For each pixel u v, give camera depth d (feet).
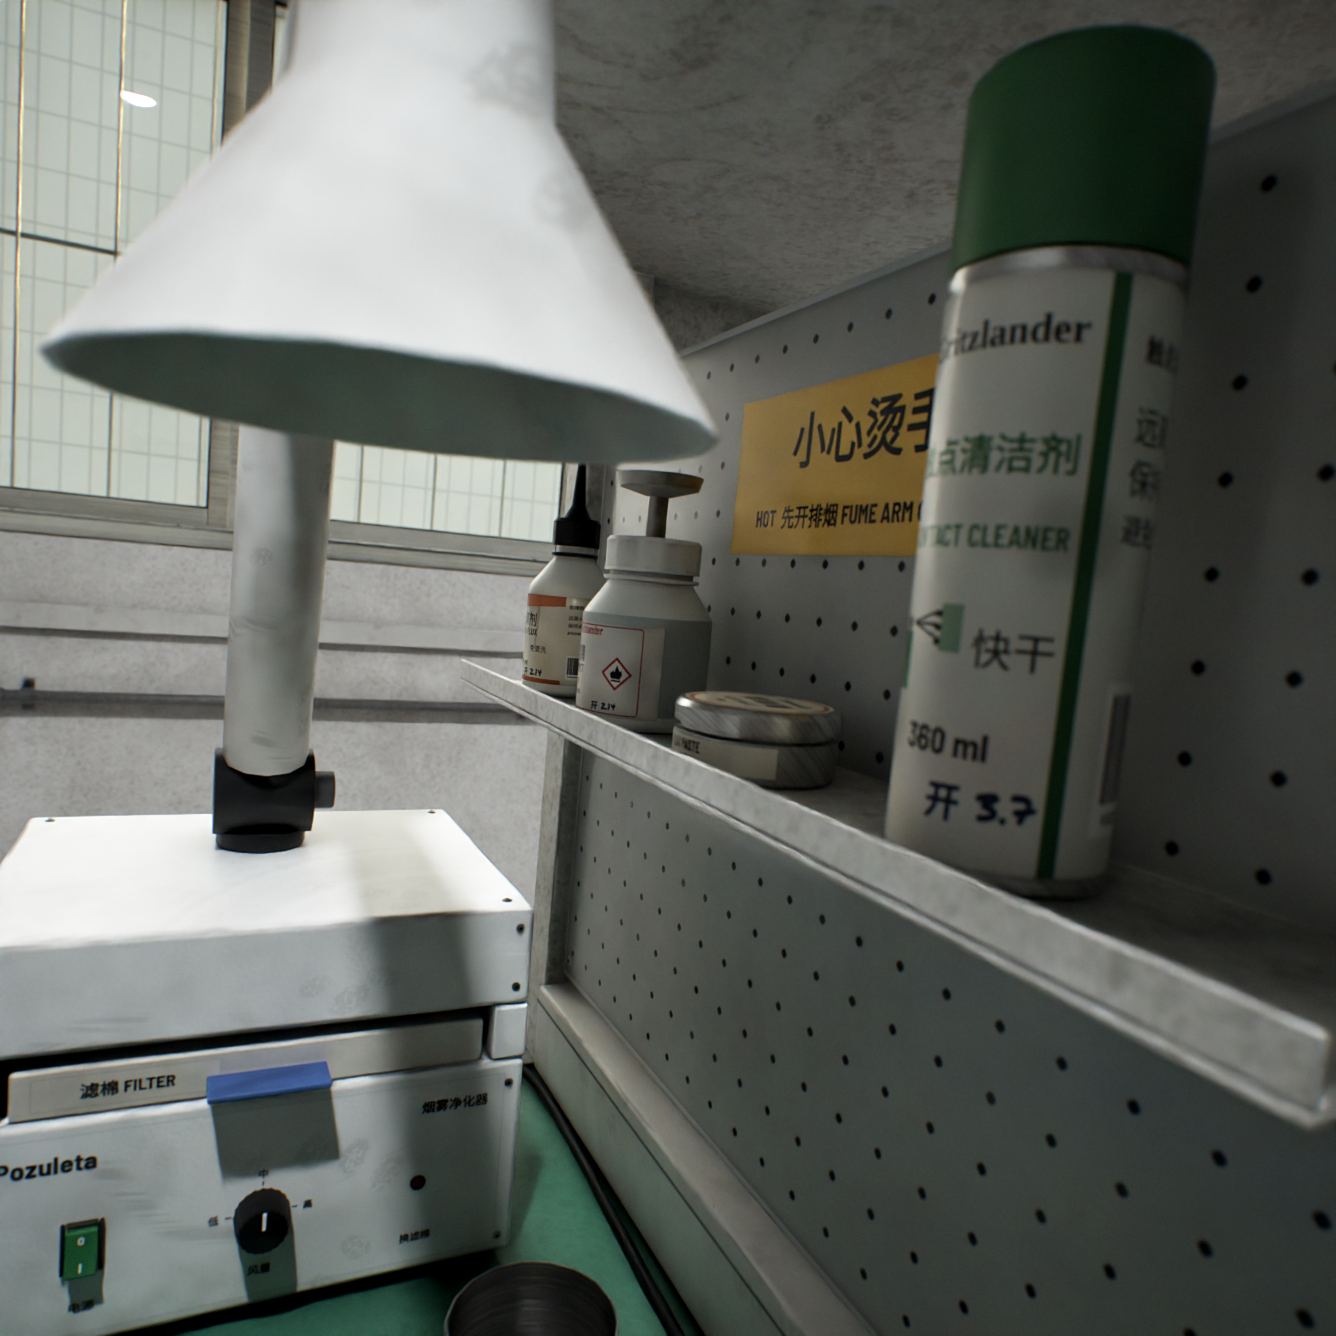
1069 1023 0.942
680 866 1.705
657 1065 1.758
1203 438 0.838
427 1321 1.459
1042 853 0.742
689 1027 1.652
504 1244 1.589
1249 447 0.800
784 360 1.457
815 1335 1.222
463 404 0.756
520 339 0.437
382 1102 1.467
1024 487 0.724
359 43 0.504
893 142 1.406
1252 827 0.786
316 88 0.489
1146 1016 0.525
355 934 1.416
